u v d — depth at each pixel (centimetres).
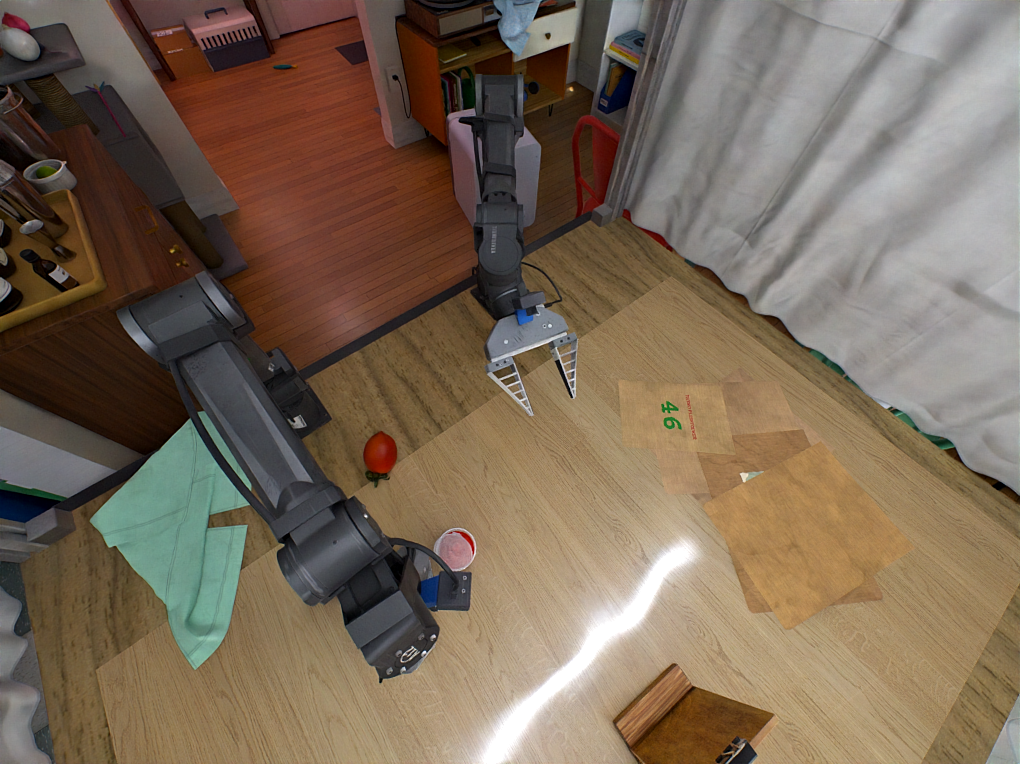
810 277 82.2
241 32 317.7
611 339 89.1
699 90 78.6
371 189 254.1
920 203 63.2
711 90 77.6
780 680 59.0
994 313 62.0
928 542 68.8
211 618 61.5
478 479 73.1
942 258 64.4
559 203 250.2
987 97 52.7
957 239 61.8
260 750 54.3
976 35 50.5
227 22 310.4
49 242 92.6
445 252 227.4
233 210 242.1
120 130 155.7
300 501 34.0
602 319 91.9
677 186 94.6
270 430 36.3
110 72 175.7
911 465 75.6
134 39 308.3
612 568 66.1
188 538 66.6
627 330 90.4
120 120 160.4
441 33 205.5
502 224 55.4
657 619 62.6
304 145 276.6
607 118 286.3
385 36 227.7
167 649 59.7
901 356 75.4
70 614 61.8
